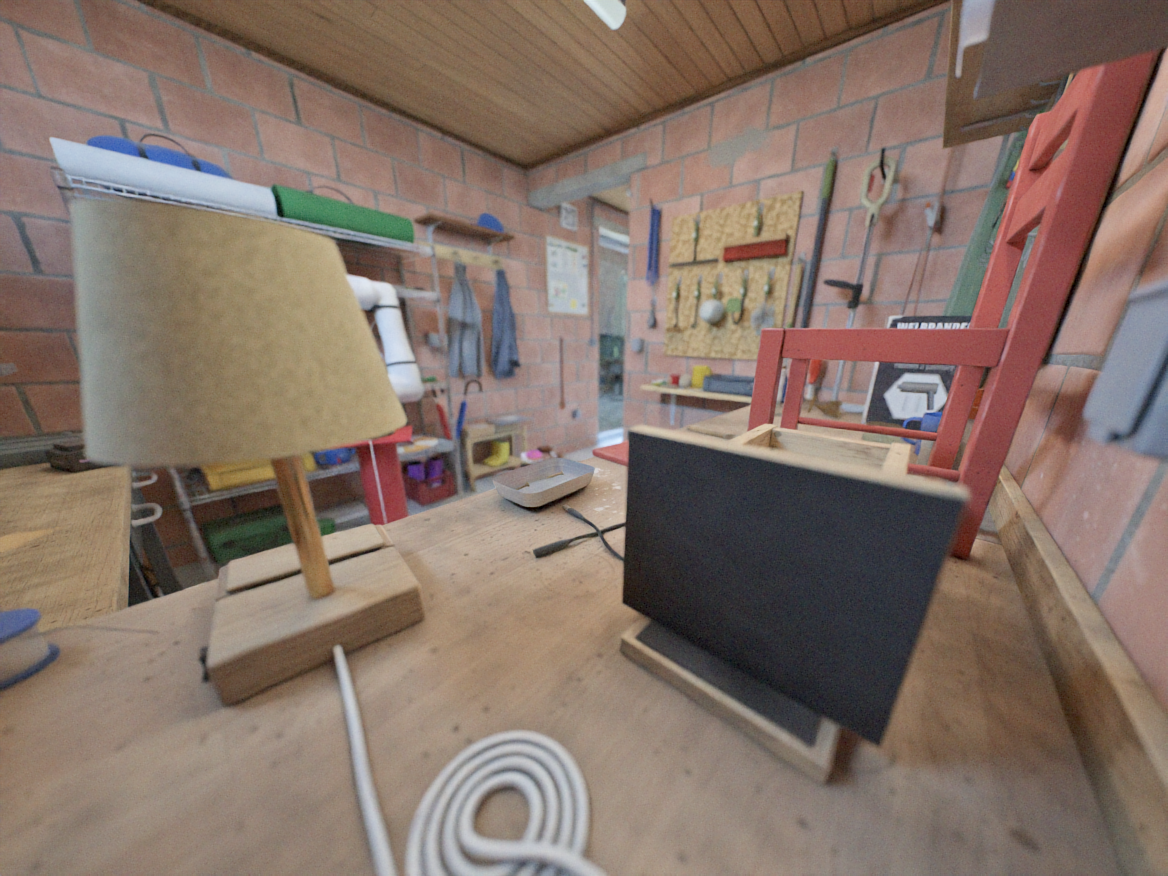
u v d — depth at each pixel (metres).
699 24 1.517
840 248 1.719
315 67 1.814
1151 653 0.216
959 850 0.174
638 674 0.262
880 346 0.413
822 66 1.615
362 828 0.177
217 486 1.579
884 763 0.210
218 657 0.225
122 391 0.169
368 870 0.163
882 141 1.548
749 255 1.917
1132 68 0.281
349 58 1.749
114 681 0.248
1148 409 0.165
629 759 0.209
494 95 1.993
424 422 2.595
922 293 1.578
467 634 0.294
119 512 0.687
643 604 0.290
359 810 0.184
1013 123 1.048
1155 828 0.158
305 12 1.504
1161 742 0.175
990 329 0.361
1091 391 0.379
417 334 2.466
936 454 0.582
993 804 0.192
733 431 0.990
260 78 1.709
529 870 0.161
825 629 0.204
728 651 0.249
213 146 1.649
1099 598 0.279
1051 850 0.175
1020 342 0.348
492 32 1.583
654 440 0.248
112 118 1.444
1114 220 0.441
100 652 0.270
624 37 1.590
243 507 1.980
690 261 2.142
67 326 1.464
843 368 1.694
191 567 1.842
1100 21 0.204
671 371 2.423
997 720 0.236
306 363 0.198
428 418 2.640
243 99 1.684
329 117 1.915
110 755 0.205
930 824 0.183
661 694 0.248
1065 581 0.295
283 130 1.800
